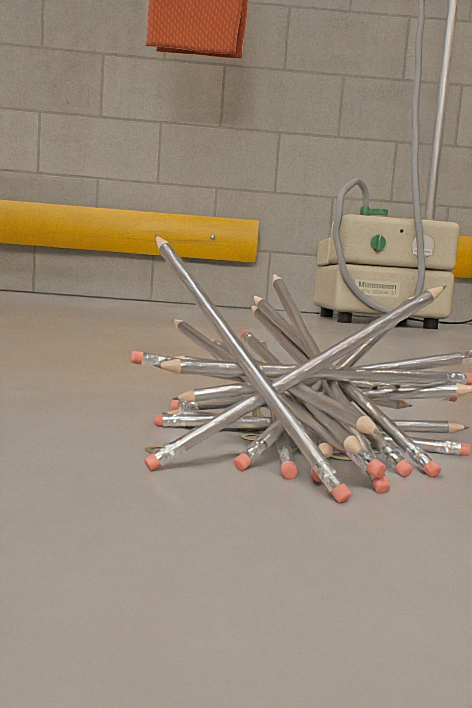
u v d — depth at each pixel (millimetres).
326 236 2337
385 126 2304
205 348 399
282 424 309
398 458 338
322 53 2271
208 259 2331
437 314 1827
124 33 2242
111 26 2239
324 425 314
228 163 2299
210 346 396
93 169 2286
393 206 2334
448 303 1824
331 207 2327
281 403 312
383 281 1809
